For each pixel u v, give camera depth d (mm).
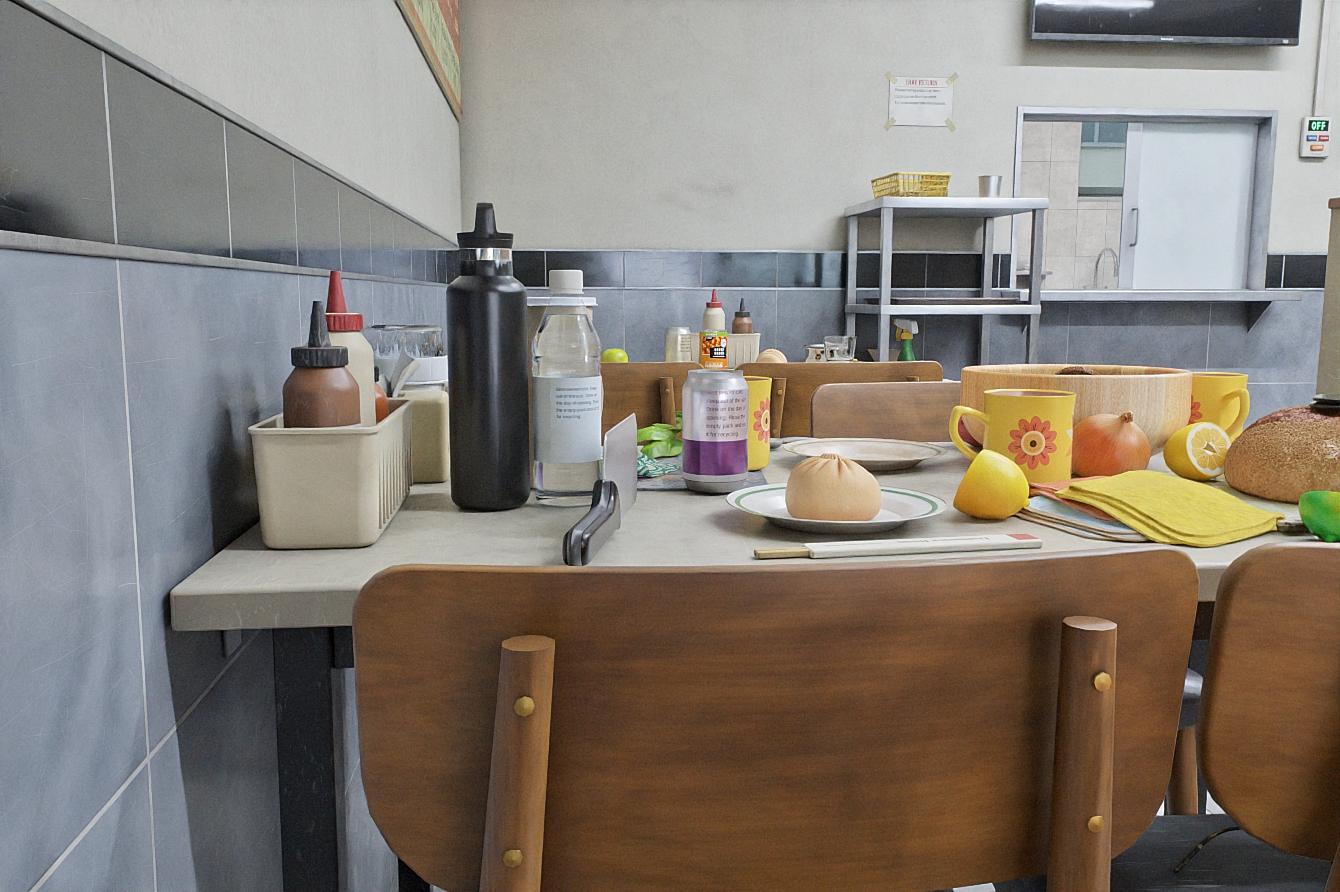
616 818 586
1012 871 631
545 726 538
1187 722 1429
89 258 643
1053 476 1088
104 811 656
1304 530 936
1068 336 3815
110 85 678
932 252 3721
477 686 567
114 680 672
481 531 939
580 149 3561
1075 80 3709
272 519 861
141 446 719
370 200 1665
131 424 703
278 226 1093
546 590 551
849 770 589
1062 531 946
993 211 3439
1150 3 3616
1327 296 2699
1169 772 652
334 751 824
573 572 549
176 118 797
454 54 3211
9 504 545
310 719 816
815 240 3683
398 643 565
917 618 571
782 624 560
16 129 558
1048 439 1082
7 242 540
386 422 902
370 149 1725
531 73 3514
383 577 556
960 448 1111
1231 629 629
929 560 572
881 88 3641
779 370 2282
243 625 761
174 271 787
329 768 822
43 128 588
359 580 777
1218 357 3884
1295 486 1055
